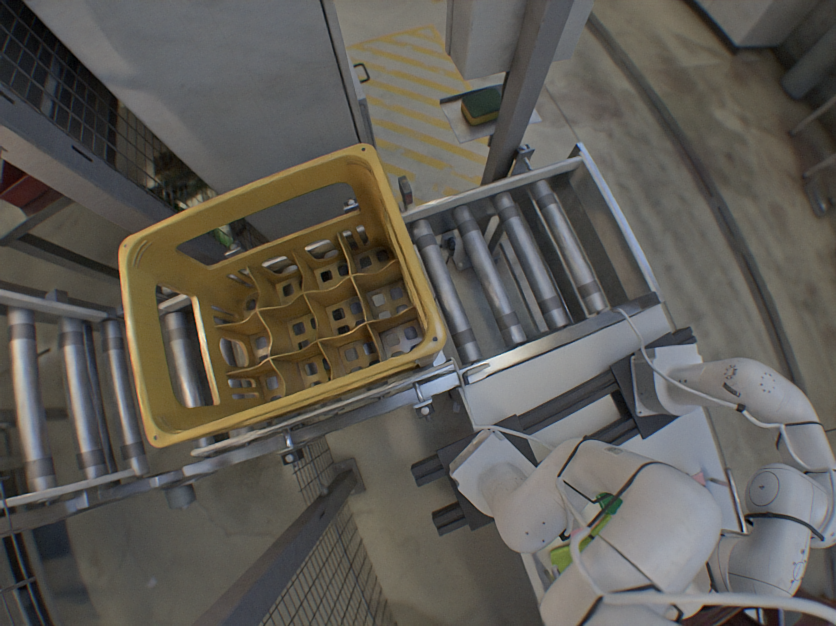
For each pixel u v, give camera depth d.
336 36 0.591
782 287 1.431
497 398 0.729
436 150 1.588
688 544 0.195
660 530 0.207
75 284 1.472
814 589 1.076
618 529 0.230
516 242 0.808
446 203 0.744
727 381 0.450
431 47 1.740
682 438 0.701
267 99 0.669
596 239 0.852
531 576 0.646
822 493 0.268
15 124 0.294
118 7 0.368
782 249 1.476
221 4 0.446
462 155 1.580
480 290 1.441
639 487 0.249
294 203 1.066
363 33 1.773
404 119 1.629
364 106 1.040
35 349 0.470
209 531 1.235
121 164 1.619
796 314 1.400
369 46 1.747
